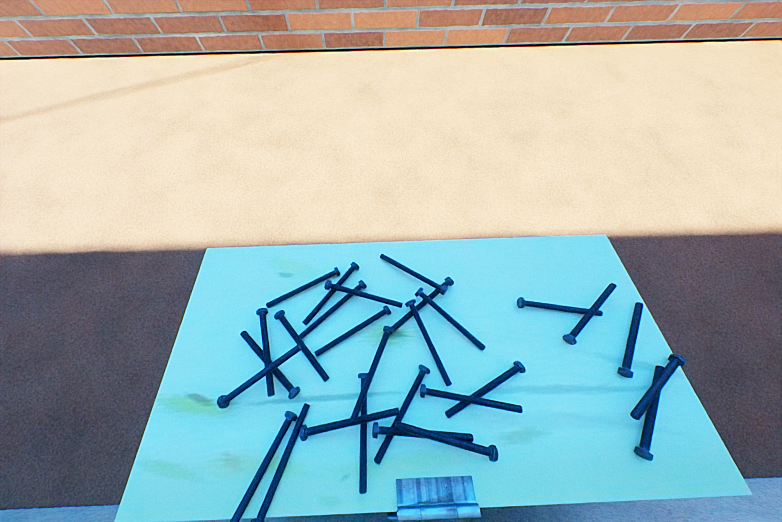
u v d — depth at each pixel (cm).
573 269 36.6
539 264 37.0
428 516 23.4
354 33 106.8
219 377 30.1
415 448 26.7
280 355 31.3
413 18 102.9
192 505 24.7
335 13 100.5
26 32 102.8
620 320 33.0
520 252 38.0
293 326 33.0
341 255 38.1
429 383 29.6
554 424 27.6
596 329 32.5
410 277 36.2
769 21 108.0
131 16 99.2
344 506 24.5
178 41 107.3
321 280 35.2
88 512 51.6
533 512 46.1
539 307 33.2
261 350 31.0
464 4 99.3
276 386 29.6
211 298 34.9
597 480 25.3
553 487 25.1
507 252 38.1
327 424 26.8
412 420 27.9
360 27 105.0
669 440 26.8
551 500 24.6
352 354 31.3
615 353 31.1
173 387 29.7
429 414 28.2
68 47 108.0
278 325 33.1
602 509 46.3
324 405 28.7
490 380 29.7
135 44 107.8
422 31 107.0
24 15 97.9
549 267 36.8
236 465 26.1
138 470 26.0
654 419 27.1
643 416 27.9
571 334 31.2
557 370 30.2
